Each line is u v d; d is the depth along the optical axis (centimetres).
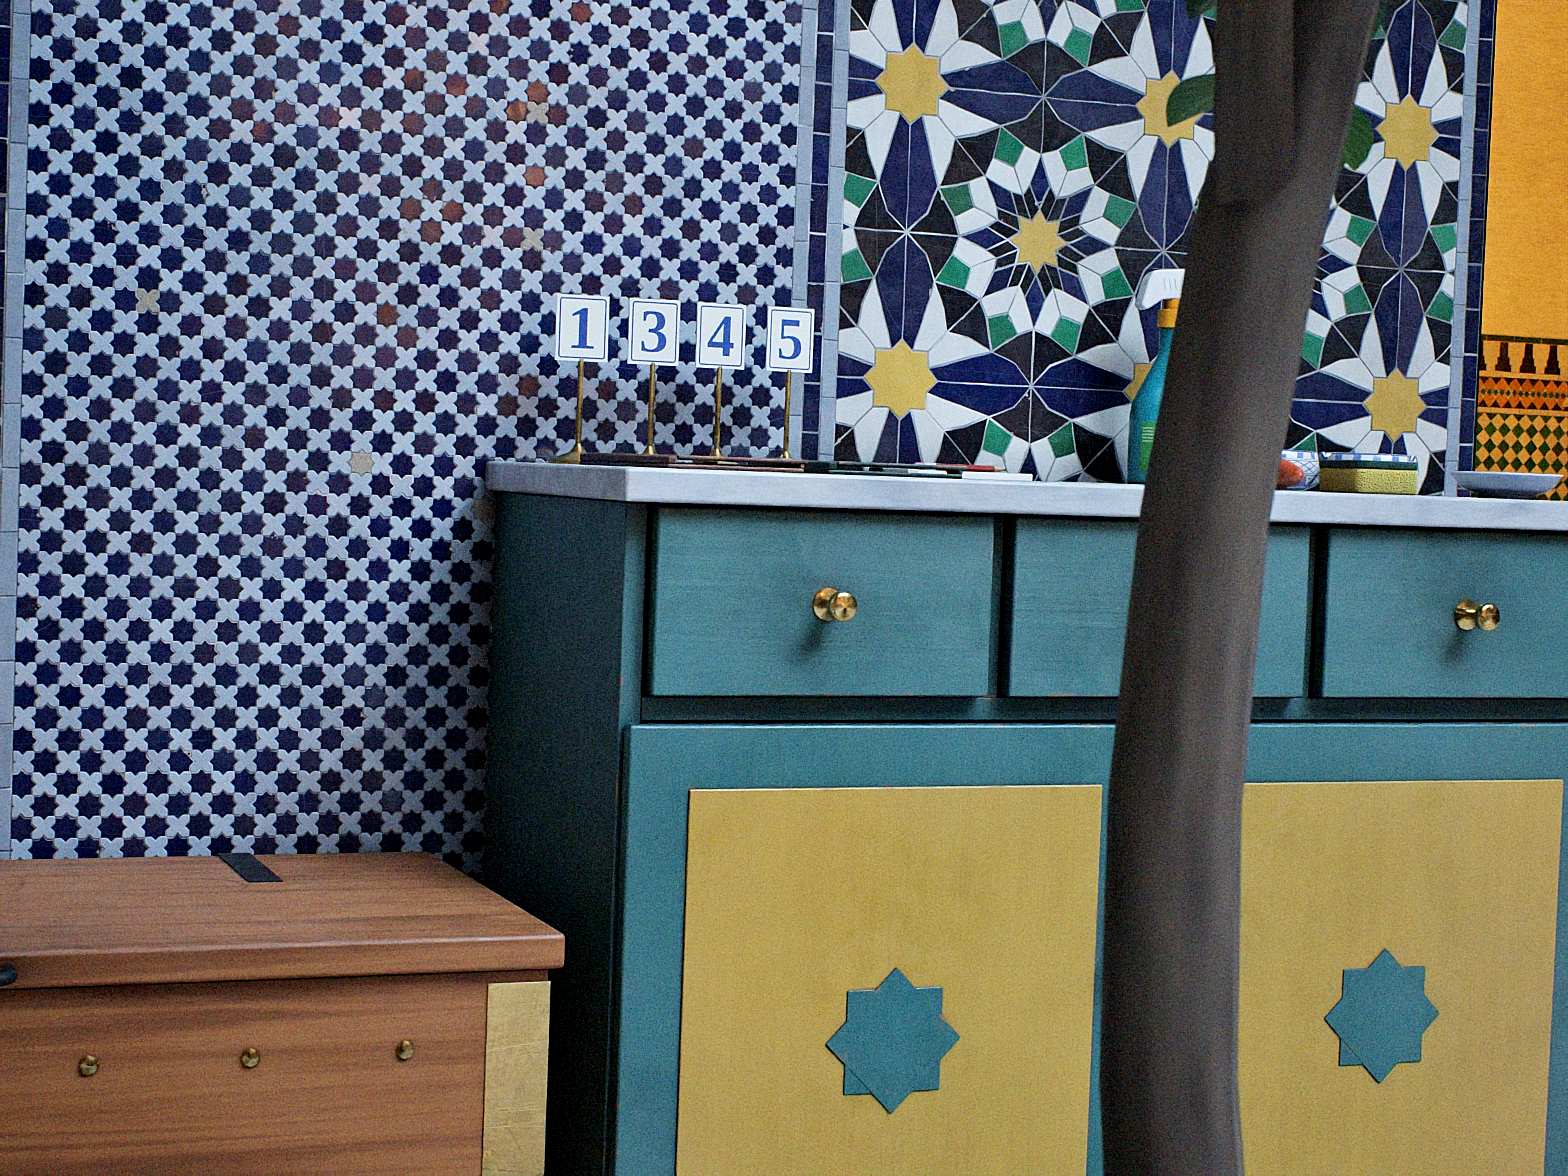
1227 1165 86.4
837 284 265.7
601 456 234.8
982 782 228.2
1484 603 243.1
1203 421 84.5
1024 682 229.2
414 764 252.1
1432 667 244.9
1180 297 86.7
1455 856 246.7
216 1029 199.2
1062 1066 232.3
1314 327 286.8
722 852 219.2
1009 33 271.3
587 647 225.8
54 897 215.6
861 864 224.0
